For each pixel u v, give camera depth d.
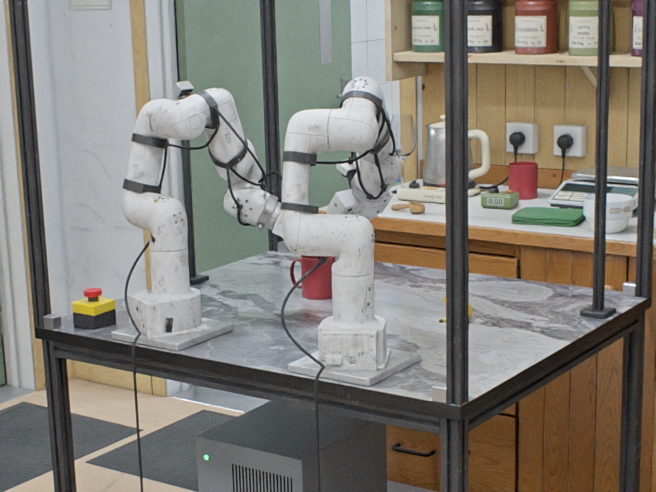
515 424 3.526
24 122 2.873
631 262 3.237
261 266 3.496
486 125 4.016
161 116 2.813
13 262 5.082
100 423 4.773
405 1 3.947
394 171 2.763
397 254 3.624
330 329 2.558
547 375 2.700
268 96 3.568
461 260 2.319
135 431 4.683
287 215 2.560
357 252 2.533
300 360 2.627
